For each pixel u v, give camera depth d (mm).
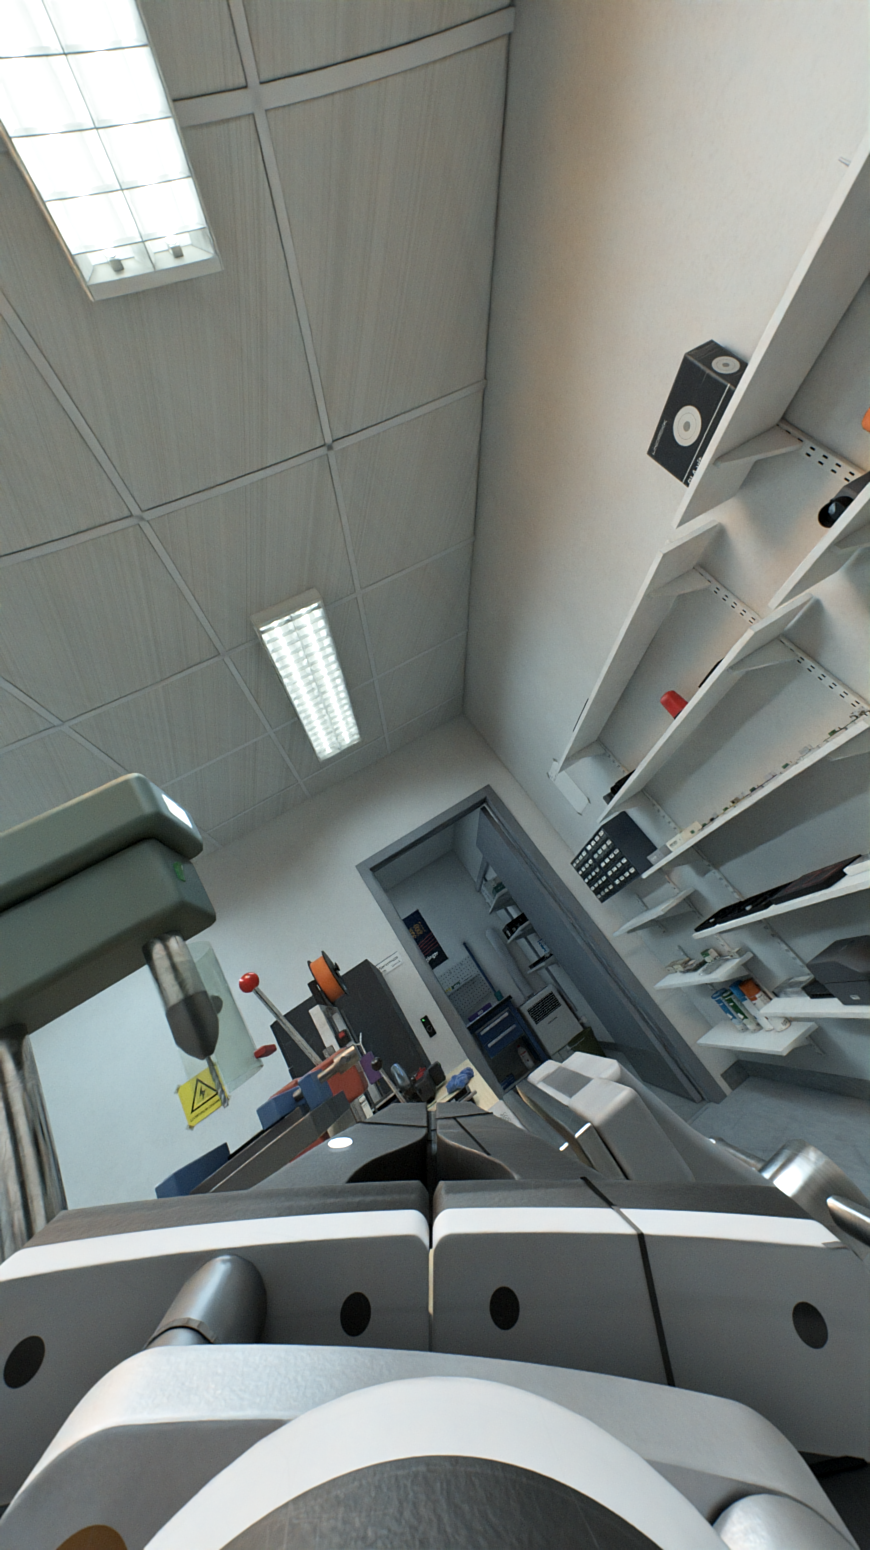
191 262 1233
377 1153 98
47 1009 579
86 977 571
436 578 2531
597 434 1596
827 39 956
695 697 1490
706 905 2373
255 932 3154
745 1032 2461
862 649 1269
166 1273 56
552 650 2379
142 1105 2796
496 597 2573
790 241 1063
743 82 1046
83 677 1899
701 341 1249
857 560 1190
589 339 1481
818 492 1189
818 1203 210
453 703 3643
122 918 560
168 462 1531
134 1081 2840
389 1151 99
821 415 1126
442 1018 2964
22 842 580
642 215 1250
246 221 1284
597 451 1625
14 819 2250
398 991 3021
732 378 1149
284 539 1908
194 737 2442
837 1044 2124
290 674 2396
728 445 1131
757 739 1649
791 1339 56
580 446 1672
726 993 2474
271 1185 88
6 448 1343
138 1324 55
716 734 1781
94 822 589
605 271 1367
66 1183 2679
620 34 1175
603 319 1423
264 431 1605
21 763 2048
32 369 1270
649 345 1350
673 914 2449
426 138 1369
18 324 1214
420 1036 2925
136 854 590
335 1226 58
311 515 1895
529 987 6077
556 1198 63
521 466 1950
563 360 1582
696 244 1185
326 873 3310
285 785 3225
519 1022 5458
